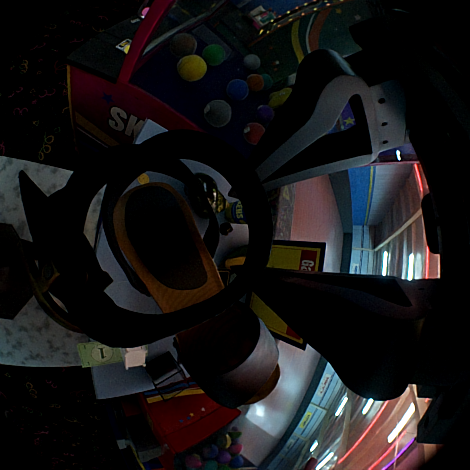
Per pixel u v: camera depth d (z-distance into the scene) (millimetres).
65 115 505
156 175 296
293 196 844
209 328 125
